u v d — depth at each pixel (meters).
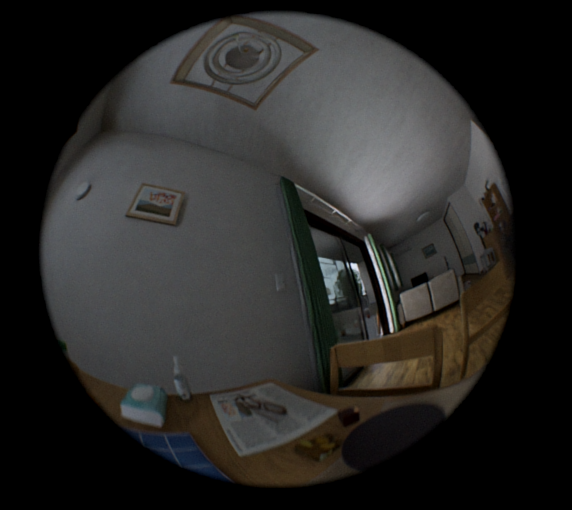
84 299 0.192
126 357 0.249
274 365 0.654
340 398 0.190
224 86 0.596
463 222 1.648
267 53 0.186
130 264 0.441
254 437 0.093
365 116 0.898
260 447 0.067
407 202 2.293
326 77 0.573
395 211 2.582
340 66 0.433
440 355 0.130
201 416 0.135
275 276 0.947
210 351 0.517
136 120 0.495
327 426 0.108
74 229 0.198
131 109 0.353
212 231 0.809
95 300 0.245
